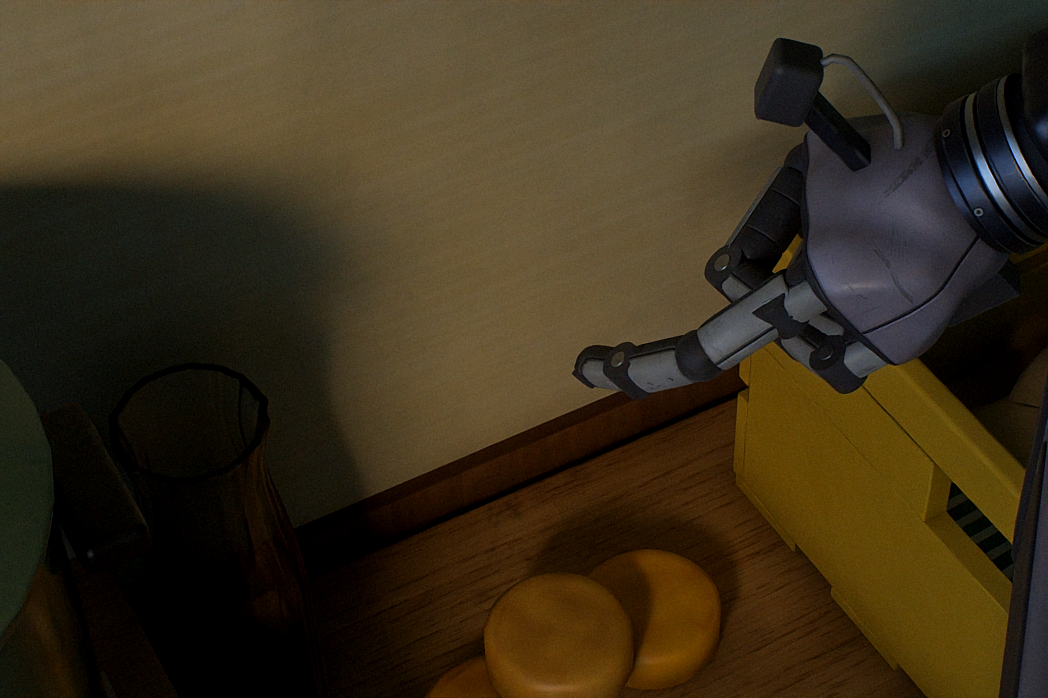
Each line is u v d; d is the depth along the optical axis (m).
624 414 1.192
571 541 1.147
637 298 1.133
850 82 1.102
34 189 0.899
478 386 1.117
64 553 0.744
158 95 0.898
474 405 1.125
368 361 1.065
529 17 0.969
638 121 1.046
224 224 0.962
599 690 1.029
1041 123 0.745
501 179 1.027
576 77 1.007
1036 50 0.771
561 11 0.976
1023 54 0.778
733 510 1.158
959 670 1.024
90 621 0.962
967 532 1.093
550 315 1.108
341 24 0.920
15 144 0.880
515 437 1.159
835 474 1.060
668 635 1.072
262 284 0.997
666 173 1.080
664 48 1.023
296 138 0.950
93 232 0.929
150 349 0.989
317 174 0.969
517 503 1.166
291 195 0.970
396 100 0.963
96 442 0.770
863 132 0.807
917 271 0.777
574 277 1.098
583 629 1.042
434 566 1.139
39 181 0.898
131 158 0.913
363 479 1.121
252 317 1.007
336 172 0.974
